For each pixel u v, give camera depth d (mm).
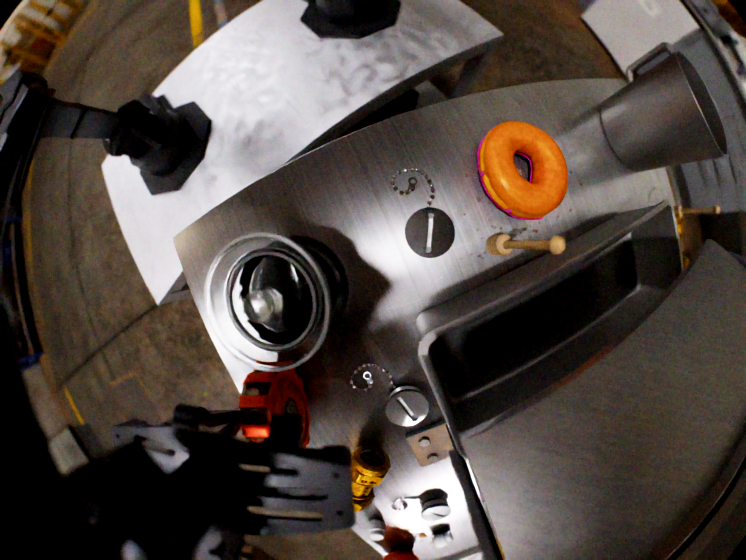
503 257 247
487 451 111
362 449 257
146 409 1142
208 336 1063
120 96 917
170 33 861
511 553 63
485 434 119
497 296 186
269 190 245
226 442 93
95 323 1095
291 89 376
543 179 208
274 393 196
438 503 272
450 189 241
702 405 50
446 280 251
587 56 835
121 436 81
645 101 130
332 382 265
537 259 235
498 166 202
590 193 235
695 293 93
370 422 270
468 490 99
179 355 1082
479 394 253
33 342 1216
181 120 344
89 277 1060
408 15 349
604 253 239
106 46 820
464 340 254
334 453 111
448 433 244
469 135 234
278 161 391
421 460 266
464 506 287
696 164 598
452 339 254
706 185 574
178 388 1107
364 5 301
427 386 263
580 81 216
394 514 289
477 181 239
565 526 61
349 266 251
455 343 254
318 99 378
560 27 817
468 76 522
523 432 110
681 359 78
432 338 170
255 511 1209
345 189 244
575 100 221
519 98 226
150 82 913
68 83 843
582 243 202
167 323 1065
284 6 346
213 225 250
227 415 165
